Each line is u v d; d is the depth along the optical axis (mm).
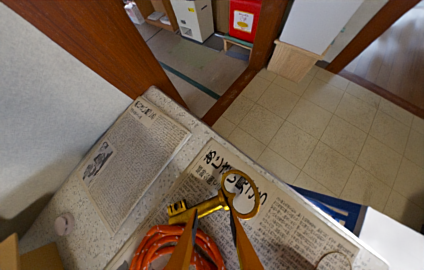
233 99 1031
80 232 201
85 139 250
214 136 219
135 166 222
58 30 126
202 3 1041
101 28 161
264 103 964
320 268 128
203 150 214
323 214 150
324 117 835
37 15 104
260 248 150
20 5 91
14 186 172
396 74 827
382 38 972
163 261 164
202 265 141
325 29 573
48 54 135
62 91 172
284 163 786
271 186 174
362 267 118
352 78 894
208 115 1021
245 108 980
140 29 1845
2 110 122
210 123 992
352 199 635
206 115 1025
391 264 167
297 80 944
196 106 1077
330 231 140
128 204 199
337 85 899
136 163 224
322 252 134
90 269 174
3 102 120
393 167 634
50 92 159
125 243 181
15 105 131
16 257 116
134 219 193
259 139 873
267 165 802
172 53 1422
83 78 186
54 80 156
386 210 572
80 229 203
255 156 837
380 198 600
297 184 728
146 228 185
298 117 873
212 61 1242
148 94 289
